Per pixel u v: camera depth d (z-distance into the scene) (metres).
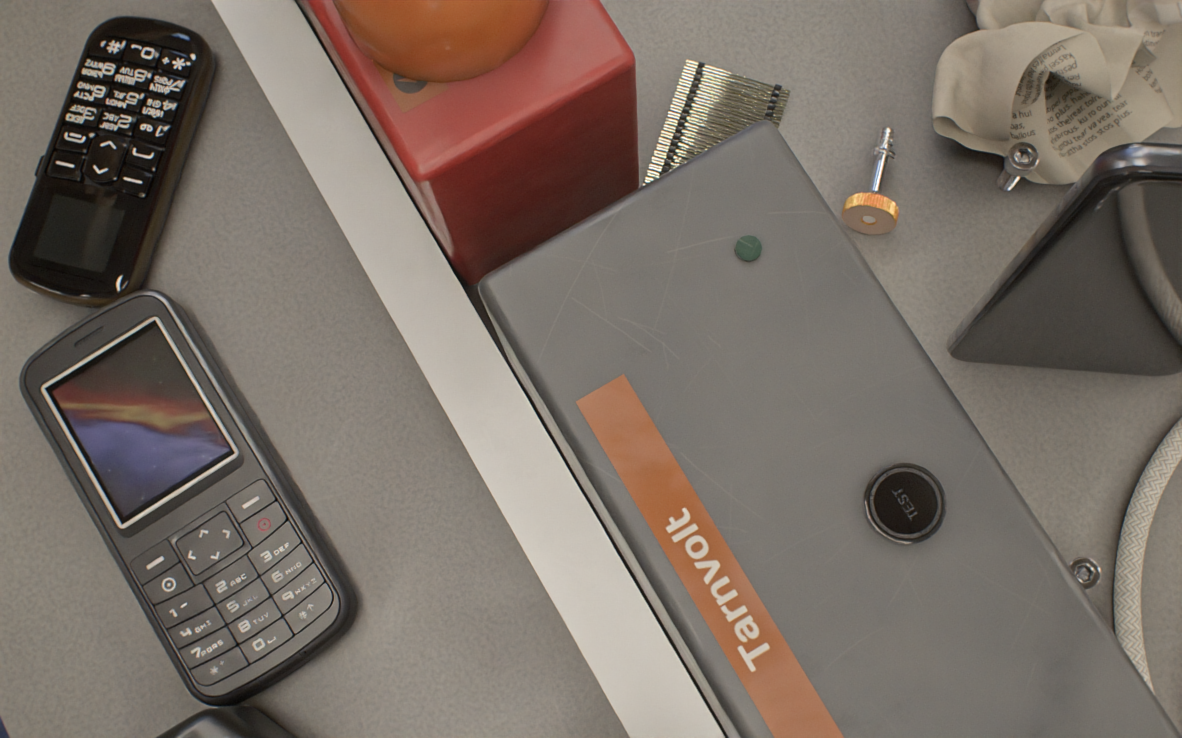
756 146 0.342
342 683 0.419
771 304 0.332
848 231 0.446
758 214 0.338
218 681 0.405
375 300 0.447
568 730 0.413
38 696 0.421
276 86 0.433
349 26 0.345
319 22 0.364
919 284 0.441
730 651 0.313
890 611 0.314
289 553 0.413
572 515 0.398
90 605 0.427
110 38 0.456
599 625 0.390
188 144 0.455
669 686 0.385
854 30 0.462
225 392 0.425
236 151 0.461
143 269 0.444
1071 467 0.425
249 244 0.453
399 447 0.435
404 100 0.354
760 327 0.331
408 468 0.433
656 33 0.465
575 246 0.338
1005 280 0.356
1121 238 0.312
